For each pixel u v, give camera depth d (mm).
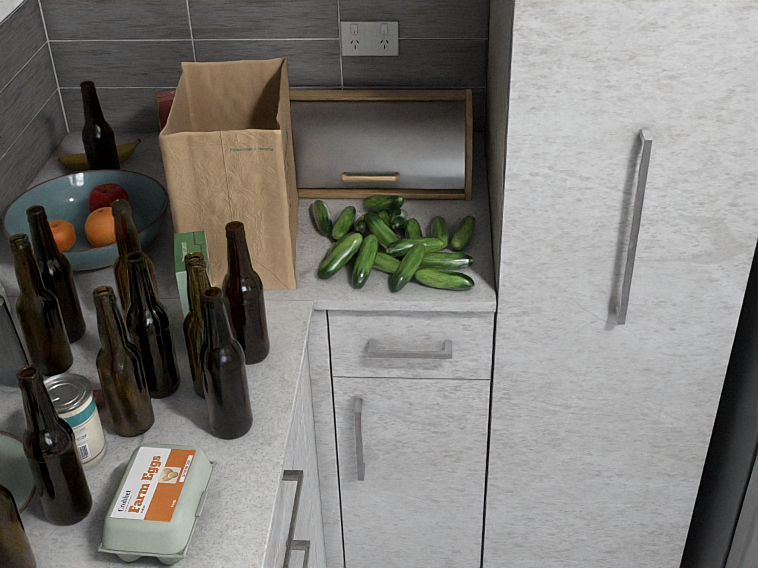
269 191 1510
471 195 1831
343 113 1852
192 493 1164
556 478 1817
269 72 1691
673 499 1832
